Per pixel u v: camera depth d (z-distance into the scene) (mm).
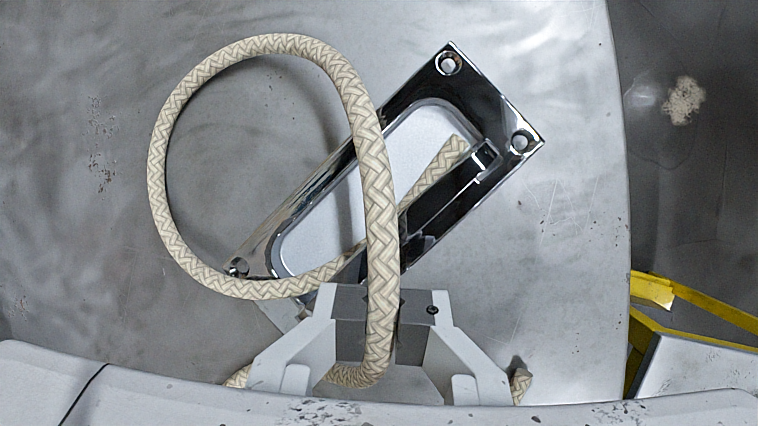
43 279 216
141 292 207
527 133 164
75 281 213
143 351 211
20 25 202
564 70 172
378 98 183
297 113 188
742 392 72
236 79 189
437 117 179
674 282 836
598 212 177
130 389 68
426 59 179
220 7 187
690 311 977
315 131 188
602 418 69
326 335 102
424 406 73
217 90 191
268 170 192
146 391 69
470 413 72
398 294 111
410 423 69
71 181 206
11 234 217
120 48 195
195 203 198
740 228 936
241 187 194
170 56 192
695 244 958
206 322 204
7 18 202
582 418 69
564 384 187
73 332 217
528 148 165
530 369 188
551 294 183
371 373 127
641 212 970
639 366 336
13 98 207
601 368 184
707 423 65
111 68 197
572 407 73
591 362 184
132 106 197
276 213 179
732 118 909
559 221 180
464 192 169
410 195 174
